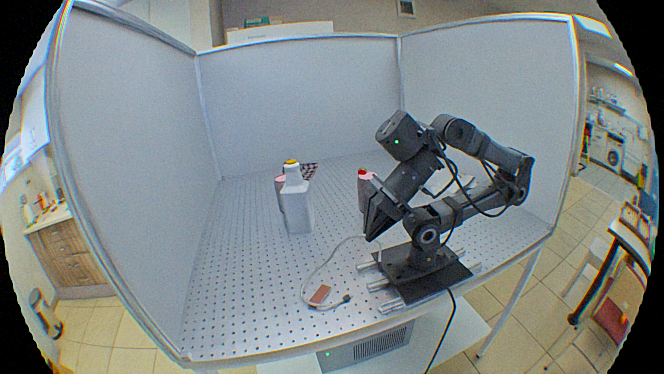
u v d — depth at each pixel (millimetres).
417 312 498
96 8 184
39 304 752
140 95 460
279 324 478
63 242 1222
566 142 521
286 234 787
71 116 209
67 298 1340
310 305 514
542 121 597
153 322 332
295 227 779
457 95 977
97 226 268
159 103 583
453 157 1118
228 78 1114
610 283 616
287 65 1173
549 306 1127
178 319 462
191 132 900
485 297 1379
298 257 680
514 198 467
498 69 711
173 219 598
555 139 562
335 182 1124
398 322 510
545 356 829
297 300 538
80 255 1312
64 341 878
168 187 601
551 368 735
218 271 641
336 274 607
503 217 730
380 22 1900
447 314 1104
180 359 370
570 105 467
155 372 999
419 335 1027
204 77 1072
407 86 1340
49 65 117
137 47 417
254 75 1147
